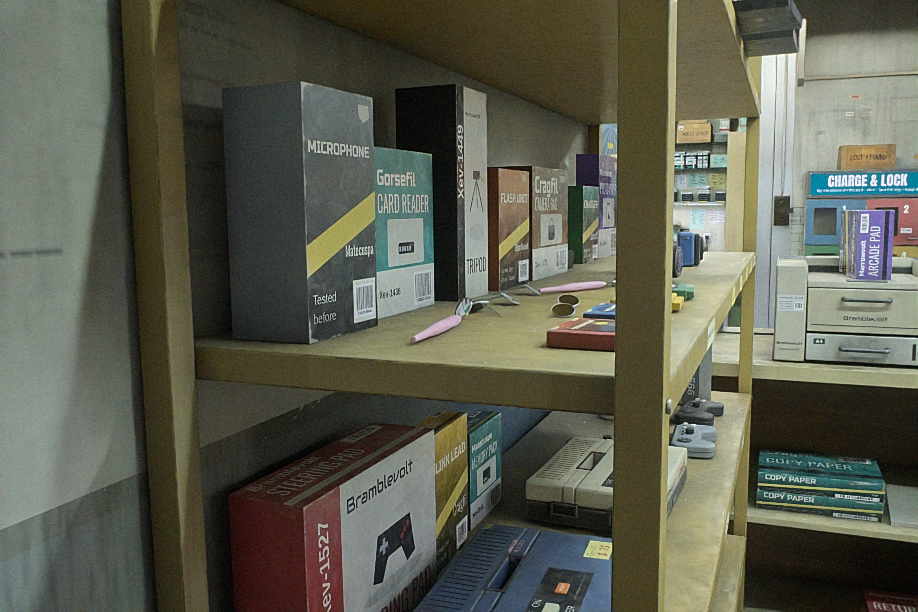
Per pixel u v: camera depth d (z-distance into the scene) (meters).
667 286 0.472
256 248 0.656
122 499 0.621
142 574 0.643
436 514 0.962
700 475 1.326
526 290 1.050
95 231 0.588
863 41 4.253
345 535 0.732
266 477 0.743
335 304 0.677
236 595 0.709
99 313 0.594
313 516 0.682
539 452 1.462
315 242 0.646
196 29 0.679
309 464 0.780
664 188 0.459
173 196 0.612
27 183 0.533
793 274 1.935
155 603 0.658
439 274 0.935
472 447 1.100
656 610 0.490
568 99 1.499
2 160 0.515
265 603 0.696
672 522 1.130
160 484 0.633
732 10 0.899
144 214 0.606
